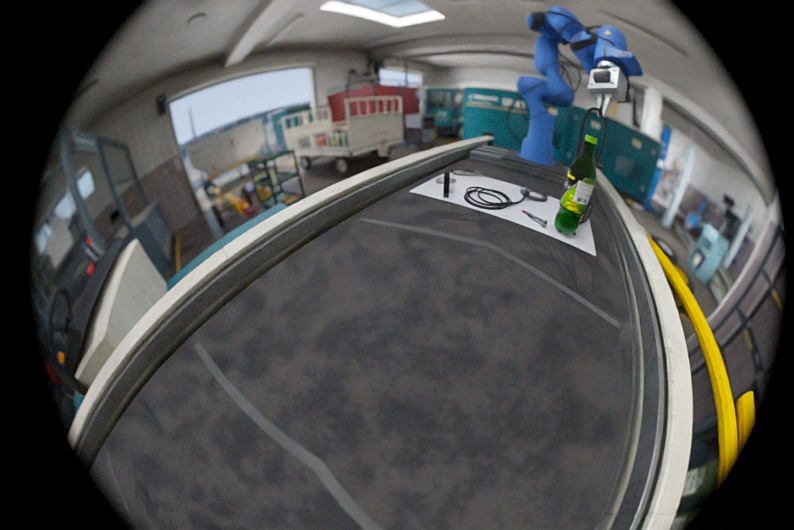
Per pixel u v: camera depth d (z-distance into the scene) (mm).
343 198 460
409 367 221
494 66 5855
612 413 140
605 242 391
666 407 102
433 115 4871
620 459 93
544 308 268
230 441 136
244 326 256
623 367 178
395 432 169
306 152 3789
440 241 390
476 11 1804
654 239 1579
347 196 467
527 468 127
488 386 199
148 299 422
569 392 176
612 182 1890
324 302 292
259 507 88
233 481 101
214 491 81
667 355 129
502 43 2829
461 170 664
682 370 98
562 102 535
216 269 284
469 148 909
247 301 292
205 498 67
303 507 101
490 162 815
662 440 74
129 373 119
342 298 297
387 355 233
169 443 97
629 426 129
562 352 215
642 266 312
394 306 285
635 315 292
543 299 280
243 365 211
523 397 184
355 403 191
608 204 509
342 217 560
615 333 218
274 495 104
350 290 308
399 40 3729
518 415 170
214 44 1167
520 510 94
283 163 5633
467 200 508
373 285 314
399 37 3491
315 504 107
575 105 1641
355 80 5051
